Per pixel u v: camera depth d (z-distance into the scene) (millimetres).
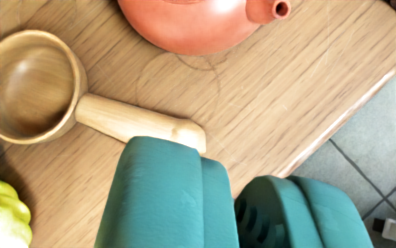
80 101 257
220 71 271
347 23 262
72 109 255
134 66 280
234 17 223
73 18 290
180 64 276
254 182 60
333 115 258
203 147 252
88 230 274
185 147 53
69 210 277
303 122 260
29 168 284
